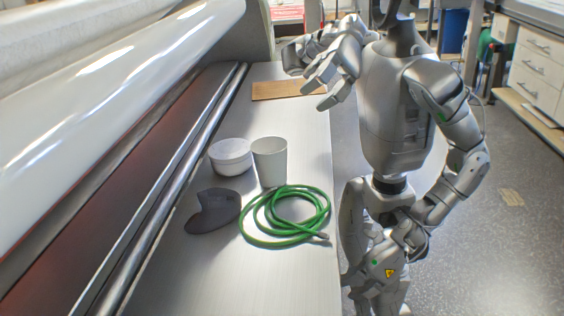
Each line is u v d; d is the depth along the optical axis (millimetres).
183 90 1405
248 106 1174
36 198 351
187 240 648
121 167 886
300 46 852
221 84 1373
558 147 2181
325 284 538
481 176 727
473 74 3459
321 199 717
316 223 647
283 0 3338
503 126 2770
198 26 863
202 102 1225
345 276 766
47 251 644
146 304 534
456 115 677
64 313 525
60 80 450
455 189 724
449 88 662
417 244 746
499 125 2790
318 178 782
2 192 315
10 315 529
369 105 807
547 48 2200
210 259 603
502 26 2606
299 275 557
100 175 879
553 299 1466
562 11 2002
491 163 2353
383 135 804
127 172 863
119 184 819
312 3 1871
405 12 5592
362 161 2512
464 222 1903
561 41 2066
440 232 1856
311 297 521
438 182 754
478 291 1533
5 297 560
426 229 745
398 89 726
